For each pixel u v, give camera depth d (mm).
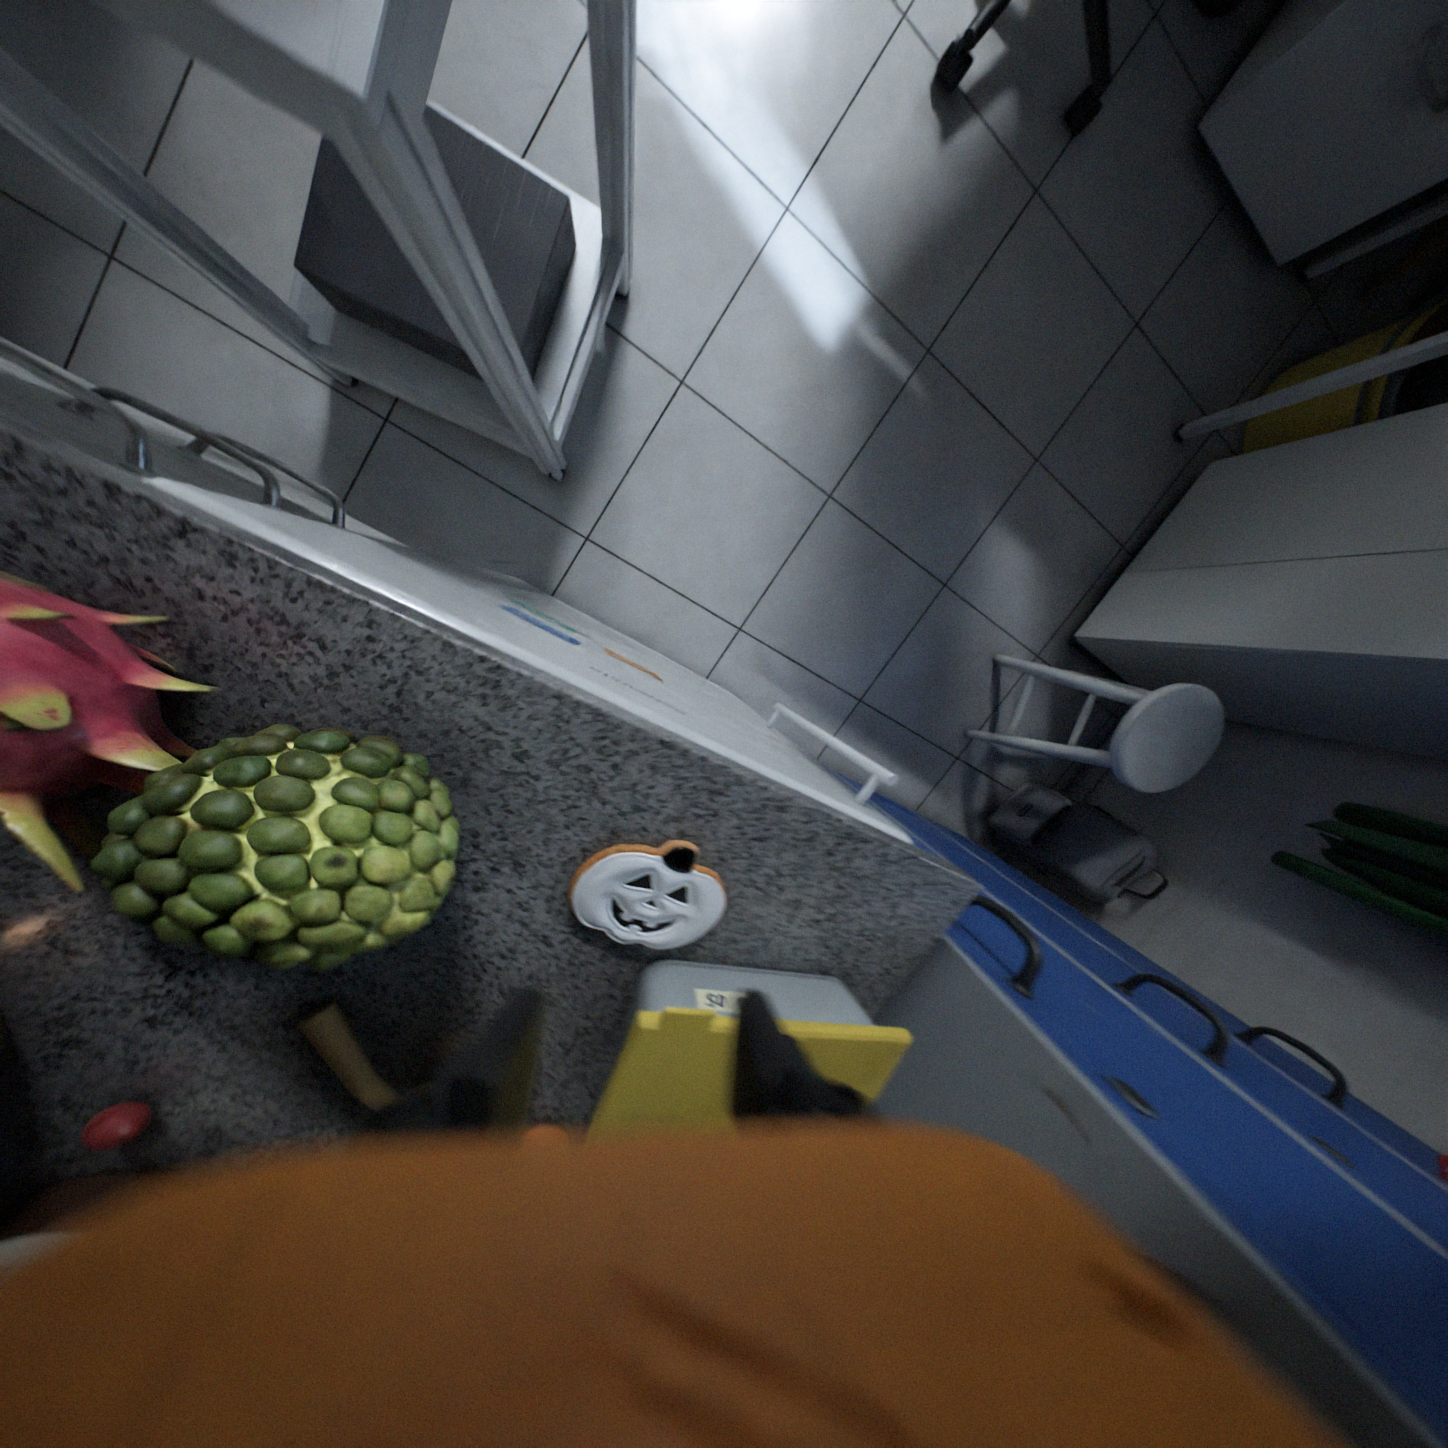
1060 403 1163
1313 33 845
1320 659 863
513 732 248
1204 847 1201
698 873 292
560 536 1006
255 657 212
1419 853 832
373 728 232
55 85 681
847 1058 291
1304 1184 293
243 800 155
